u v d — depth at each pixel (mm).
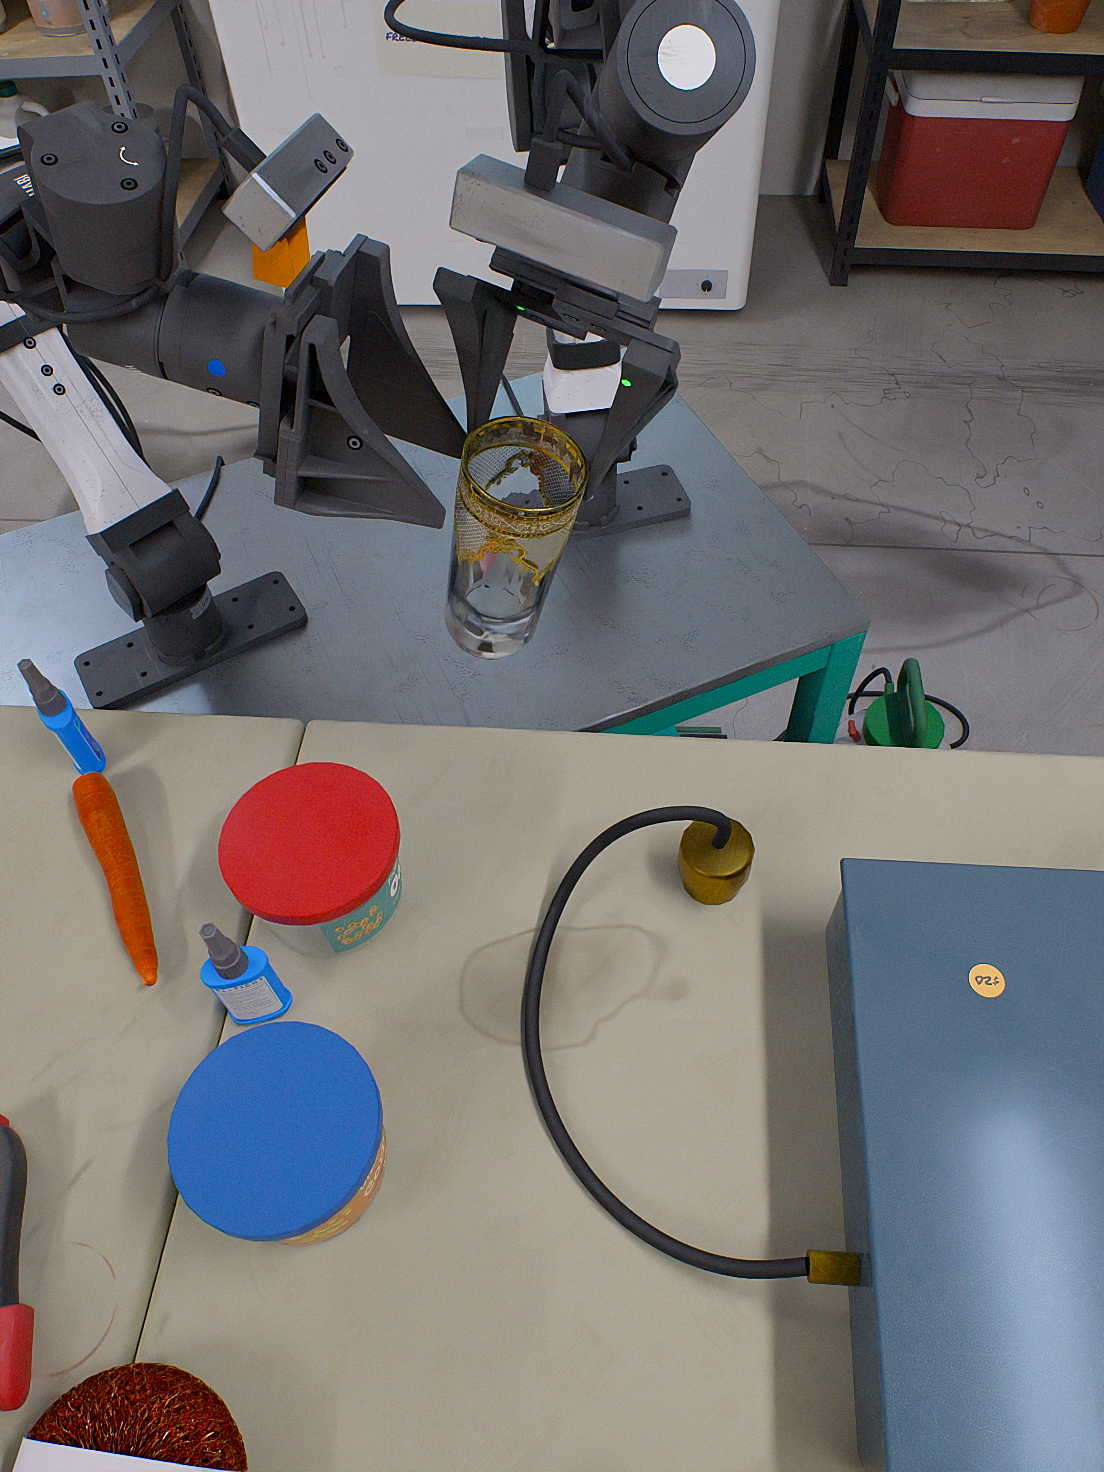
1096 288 2407
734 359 2270
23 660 675
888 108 2508
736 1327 530
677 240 2190
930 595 1834
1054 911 571
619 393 502
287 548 987
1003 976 549
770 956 652
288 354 511
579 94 385
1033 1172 490
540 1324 534
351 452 518
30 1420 513
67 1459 467
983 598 1826
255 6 1879
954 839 698
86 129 442
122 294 475
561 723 853
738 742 752
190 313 497
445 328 2378
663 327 2352
